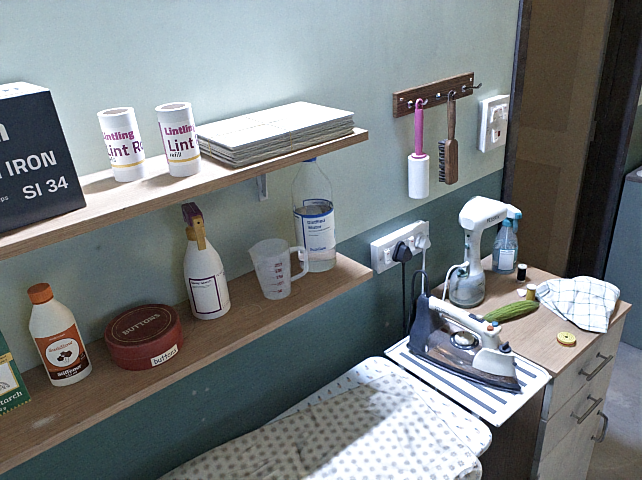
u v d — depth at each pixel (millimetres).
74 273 886
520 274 1576
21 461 732
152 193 749
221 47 924
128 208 713
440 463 1002
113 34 805
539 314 1443
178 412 1130
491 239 1757
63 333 806
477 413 1132
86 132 826
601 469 1971
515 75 1520
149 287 986
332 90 1115
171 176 808
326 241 1071
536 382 1201
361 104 1182
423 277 1474
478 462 1013
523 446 1419
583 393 1450
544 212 2561
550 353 1299
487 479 1591
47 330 791
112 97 834
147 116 879
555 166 2432
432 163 1418
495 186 1664
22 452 729
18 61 737
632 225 2361
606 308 1394
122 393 819
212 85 936
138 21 822
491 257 1735
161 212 953
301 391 1374
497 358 1159
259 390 1270
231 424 1246
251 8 936
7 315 839
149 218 941
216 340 922
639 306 2469
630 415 2188
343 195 1239
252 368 1231
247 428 1287
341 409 1153
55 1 742
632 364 2453
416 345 1294
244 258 1109
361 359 1501
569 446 1532
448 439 1059
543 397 1306
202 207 1004
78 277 893
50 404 809
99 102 824
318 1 1021
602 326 1355
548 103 2350
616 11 2049
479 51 1391
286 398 1344
